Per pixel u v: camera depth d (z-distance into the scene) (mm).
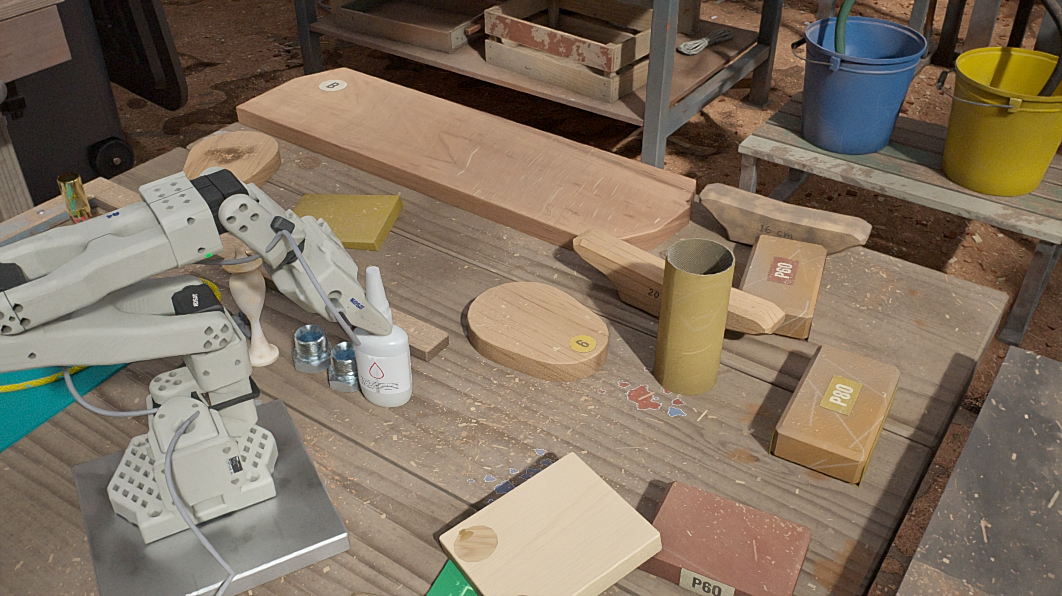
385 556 632
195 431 598
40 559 629
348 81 1195
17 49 1160
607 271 851
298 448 687
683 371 746
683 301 709
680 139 3003
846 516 660
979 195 2130
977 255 2444
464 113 1122
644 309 843
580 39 2615
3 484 682
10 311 518
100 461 676
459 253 924
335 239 662
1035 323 2224
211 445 590
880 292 873
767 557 601
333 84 1187
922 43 2208
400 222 969
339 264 632
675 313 720
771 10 2984
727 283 705
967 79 2033
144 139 2997
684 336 726
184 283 624
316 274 620
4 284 530
